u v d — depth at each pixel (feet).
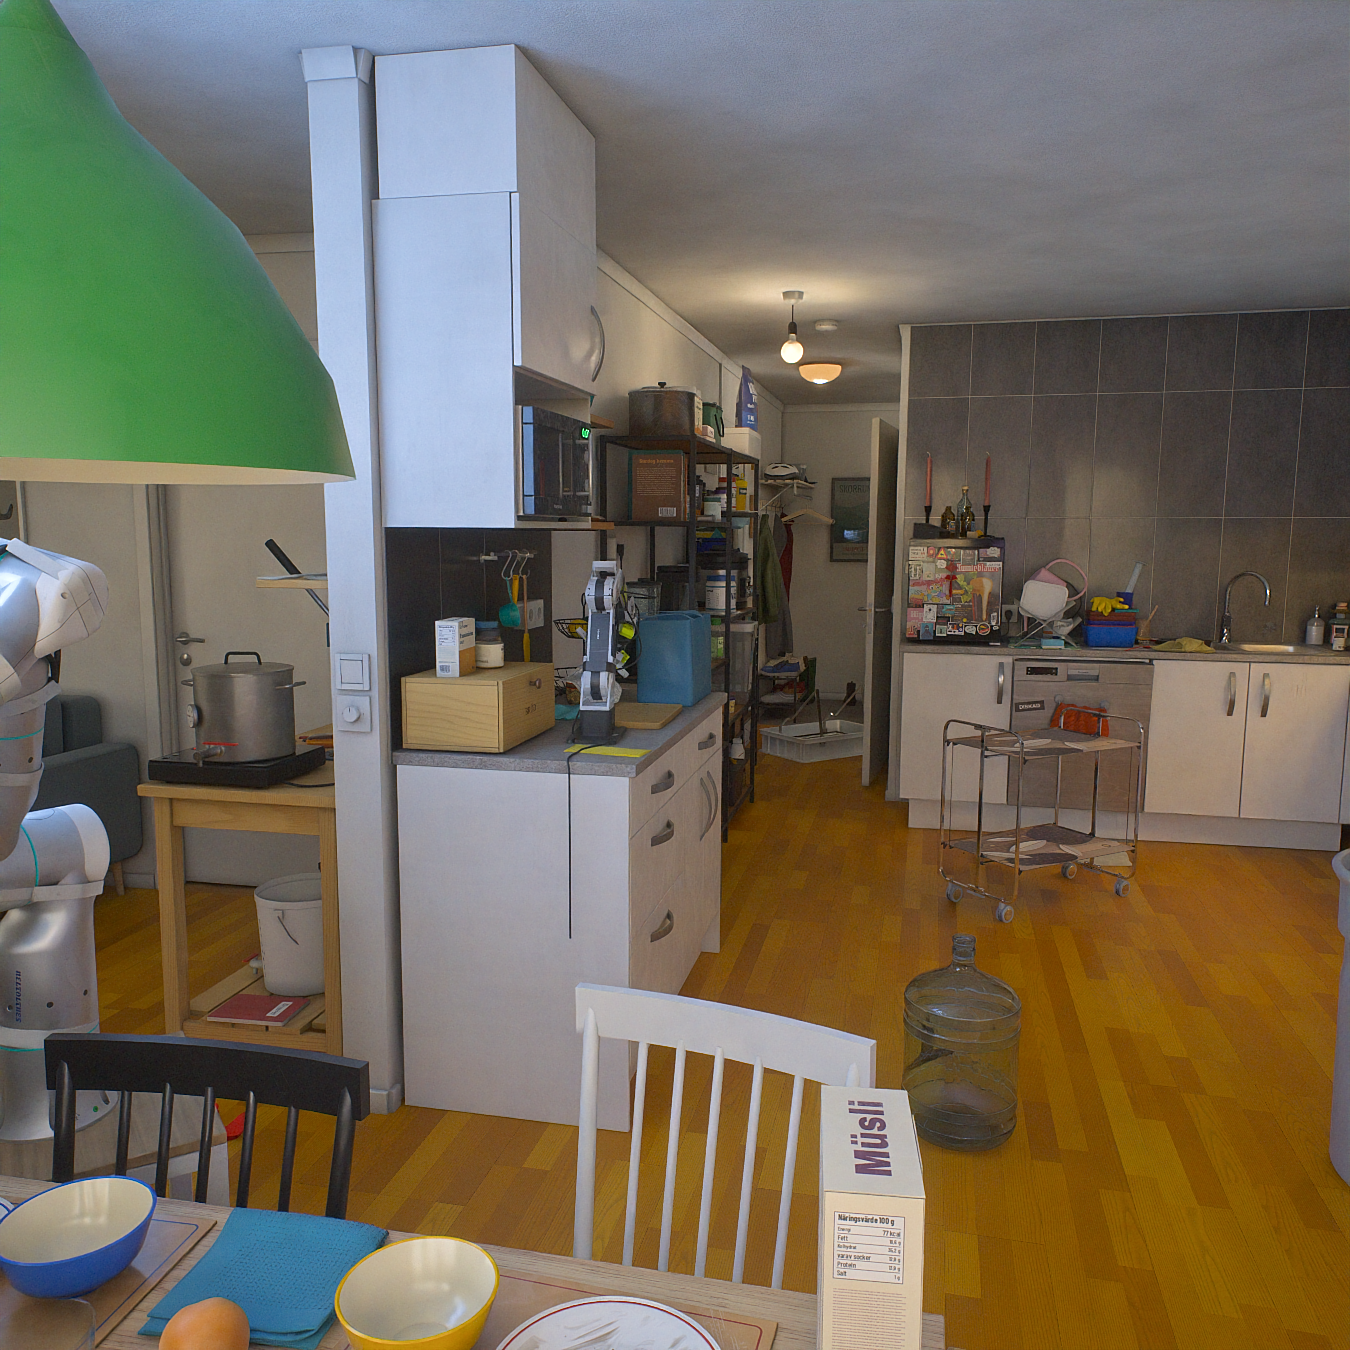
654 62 8.340
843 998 11.487
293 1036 9.608
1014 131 9.755
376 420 8.605
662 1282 3.484
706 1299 3.410
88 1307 3.362
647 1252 7.467
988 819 17.802
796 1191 8.155
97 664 14.655
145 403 1.861
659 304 16.922
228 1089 4.460
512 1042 9.042
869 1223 2.608
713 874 12.159
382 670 8.829
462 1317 3.242
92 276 1.868
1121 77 8.615
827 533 31.169
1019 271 14.974
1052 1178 8.353
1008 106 9.185
